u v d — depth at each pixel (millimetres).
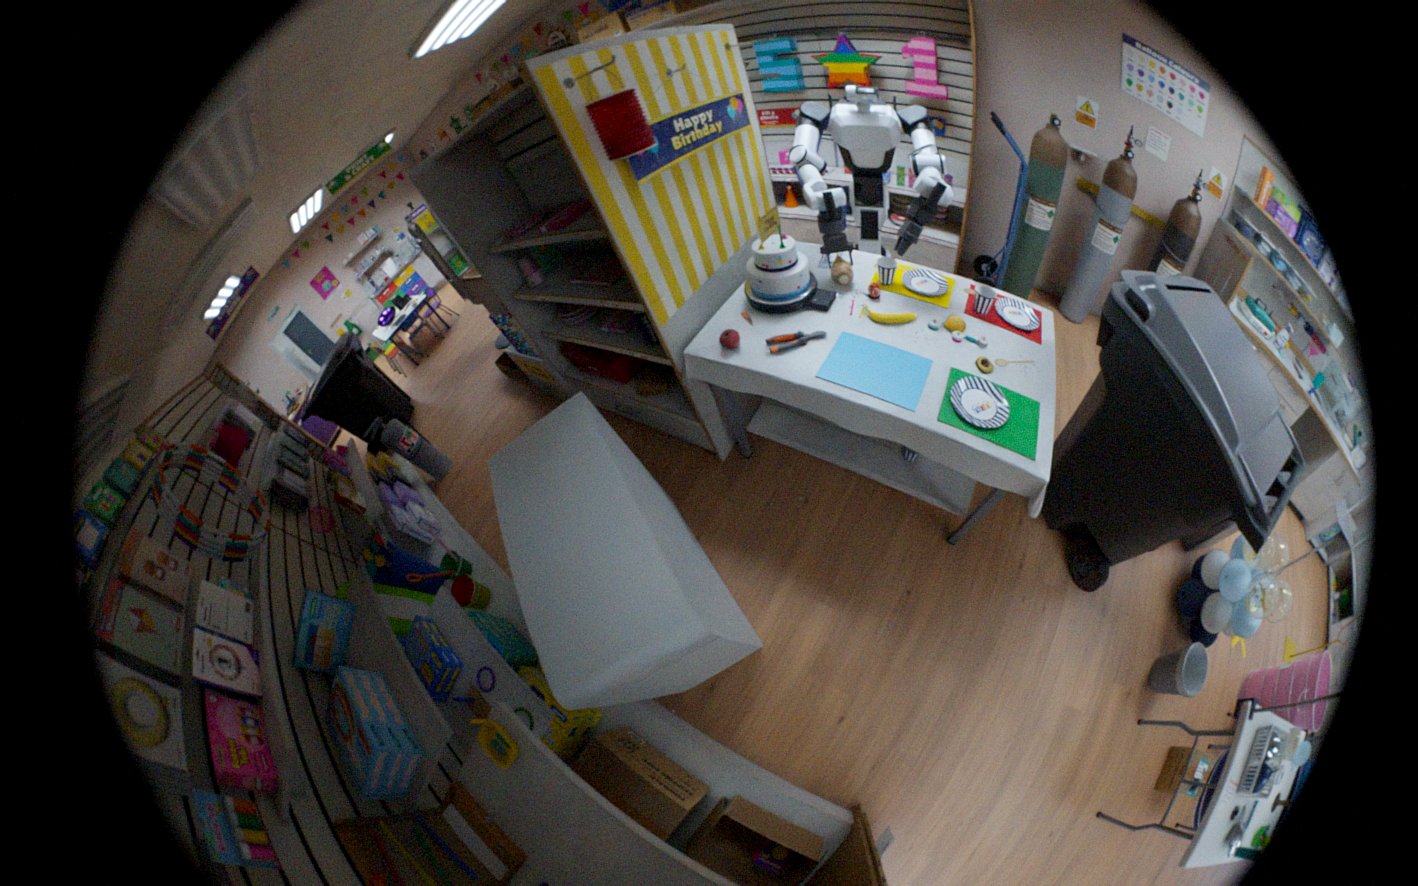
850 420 1023
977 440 830
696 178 898
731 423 1601
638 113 498
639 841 511
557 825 545
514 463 994
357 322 4136
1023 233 1426
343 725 485
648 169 723
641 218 832
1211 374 331
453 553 1718
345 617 784
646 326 1343
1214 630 550
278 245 1799
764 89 1539
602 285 1254
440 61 1054
